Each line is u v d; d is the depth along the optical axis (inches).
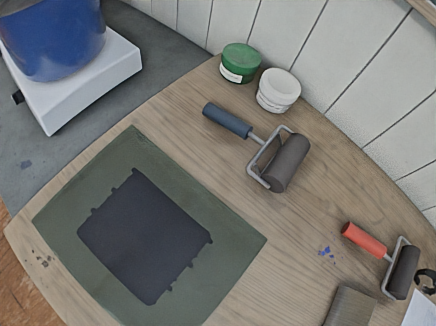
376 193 16.01
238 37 18.86
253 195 14.40
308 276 12.70
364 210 15.20
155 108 15.95
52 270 10.47
